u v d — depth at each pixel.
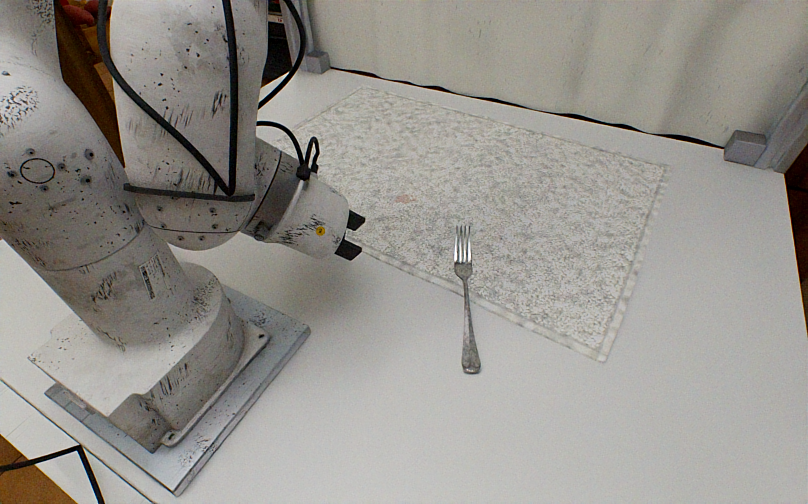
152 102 0.228
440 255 0.524
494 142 0.706
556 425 0.377
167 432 0.363
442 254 0.526
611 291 0.476
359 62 0.930
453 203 0.596
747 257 0.512
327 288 0.498
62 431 0.390
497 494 0.339
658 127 0.709
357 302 0.482
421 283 0.499
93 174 0.252
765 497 0.332
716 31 0.601
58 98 0.239
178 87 0.226
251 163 0.272
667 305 0.465
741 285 0.482
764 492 0.335
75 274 0.276
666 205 0.585
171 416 0.347
